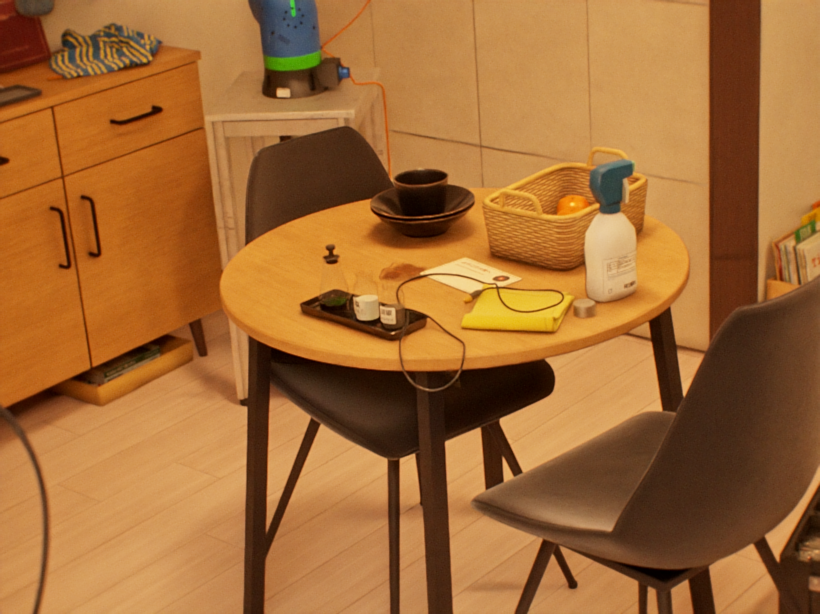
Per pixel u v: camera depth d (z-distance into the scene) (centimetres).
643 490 242.2
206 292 437.1
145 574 347.9
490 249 297.0
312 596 335.8
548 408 405.9
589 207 287.1
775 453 245.3
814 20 404.6
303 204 325.6
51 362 402.8
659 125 413.2
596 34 416.3
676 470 240.4
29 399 430.9
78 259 402.9
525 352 260.2
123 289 415.4
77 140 395.7
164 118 414.7
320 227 317.4
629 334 442.8
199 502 374.6
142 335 423.1
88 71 403.6
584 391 413.2
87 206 401.8
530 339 263.1
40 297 396.5
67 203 397.5
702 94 402.5
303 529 360.4
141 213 415.0
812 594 308.9
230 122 390.7
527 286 283.3
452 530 355.8
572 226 284.5
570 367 426.5
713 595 326.4
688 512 243.8
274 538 357.8
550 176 308.6
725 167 401.5
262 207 318.3
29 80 402.4
